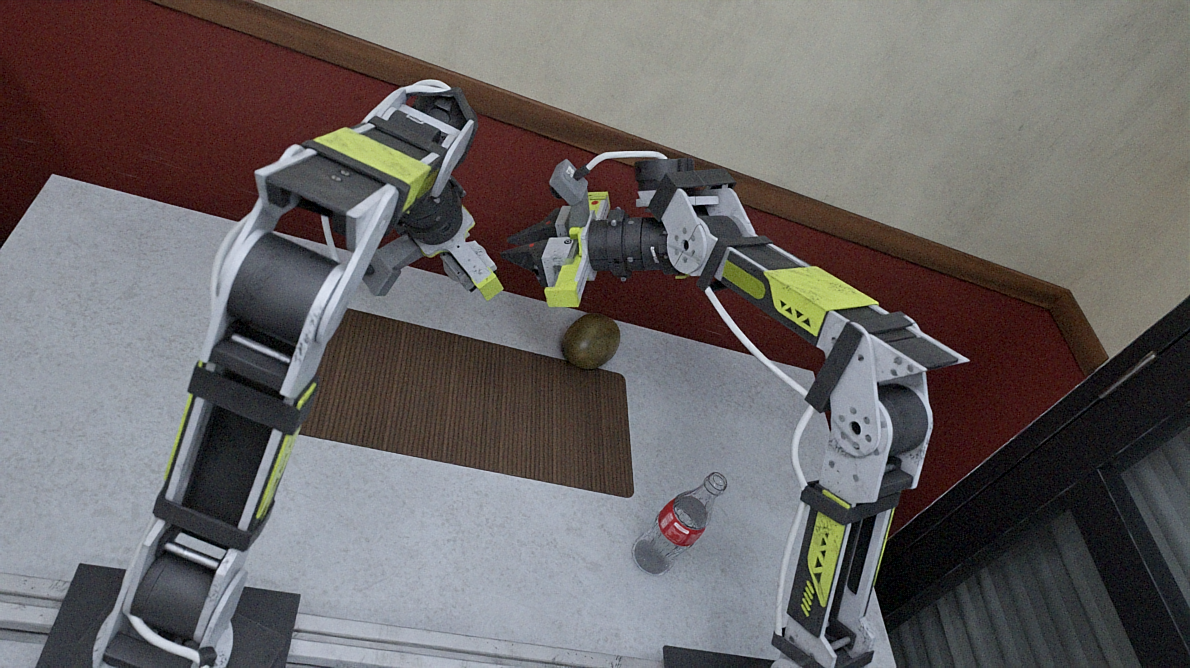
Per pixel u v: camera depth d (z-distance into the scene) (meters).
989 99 1.119
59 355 0.899
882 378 0.655
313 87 1.105
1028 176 1.206
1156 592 1.095
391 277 0.864
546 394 1.125
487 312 1.189
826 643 0.732
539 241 0.912
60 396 0.870
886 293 1.367
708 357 1.308
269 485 0.567
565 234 0.934
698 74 1.093
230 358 0.514
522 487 1.014
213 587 0.581
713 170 0.866
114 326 0.948
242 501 0.610
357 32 1.052
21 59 1.076
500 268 1.327
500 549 0.947
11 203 1.236
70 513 0.798
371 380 1.031
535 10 1.032
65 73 1.090
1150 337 1.202
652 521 1.055
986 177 1.207
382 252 0.869
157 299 0.994
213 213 1.250
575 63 1.082
